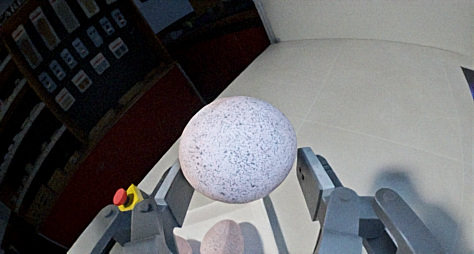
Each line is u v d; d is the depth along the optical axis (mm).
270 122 75
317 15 482
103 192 1085
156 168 449
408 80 254
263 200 259
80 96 1073
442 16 171
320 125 306
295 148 88
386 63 318
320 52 482
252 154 67
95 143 995
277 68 524
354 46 425
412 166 165
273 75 505
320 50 490
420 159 162
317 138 291
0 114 434
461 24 126
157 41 1249
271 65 556
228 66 1193
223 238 187
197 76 1604
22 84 557
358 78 335
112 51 1116
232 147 66
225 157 66
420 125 189
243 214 254
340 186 64
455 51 188
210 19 1060
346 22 431
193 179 72
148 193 391
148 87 1212
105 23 984
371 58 356
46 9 636
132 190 340
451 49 199
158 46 1308
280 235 208
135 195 323
